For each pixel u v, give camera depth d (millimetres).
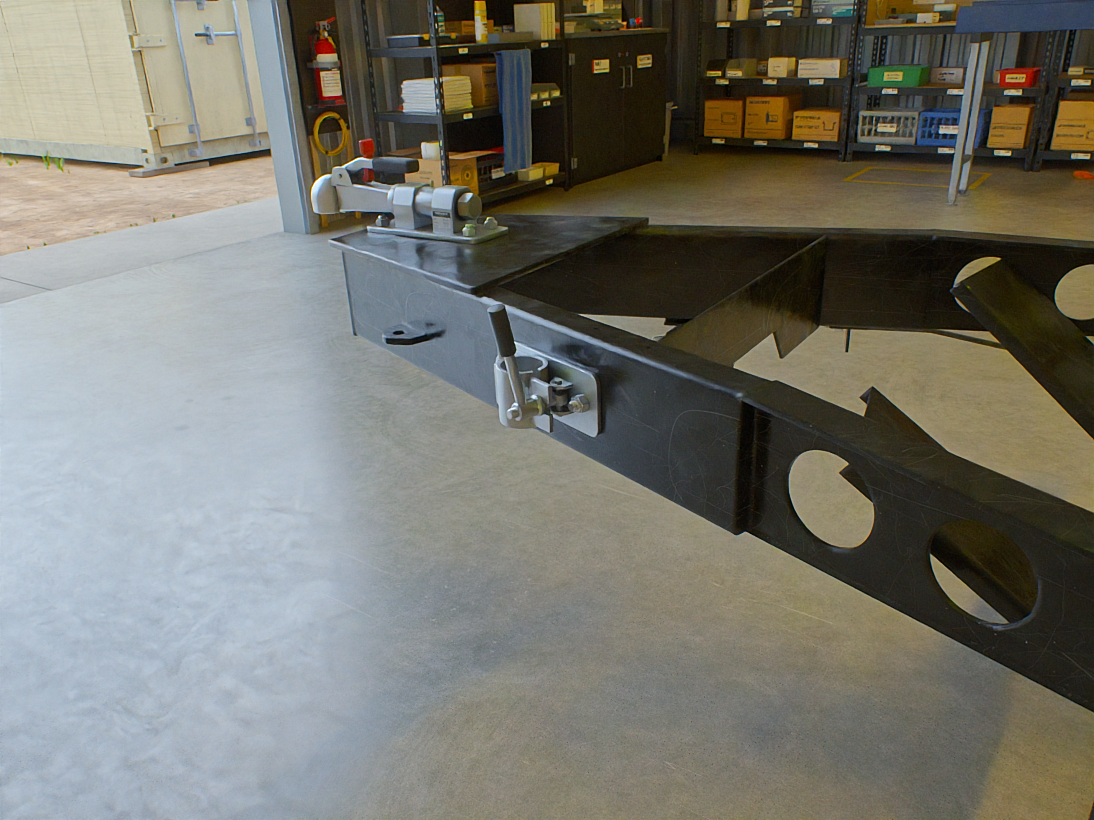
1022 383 2503
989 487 625
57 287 3887
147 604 1677
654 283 1422
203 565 1794
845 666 1447
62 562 1824
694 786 1232
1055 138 5552
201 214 5371
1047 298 1254
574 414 971
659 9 7328
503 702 1399
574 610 1611
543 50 5475
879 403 832
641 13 7384
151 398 2641
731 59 6688
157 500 2055
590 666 1470
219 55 7171
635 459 914
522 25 5201
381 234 1398
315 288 3714
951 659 1453
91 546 1878
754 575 1691
